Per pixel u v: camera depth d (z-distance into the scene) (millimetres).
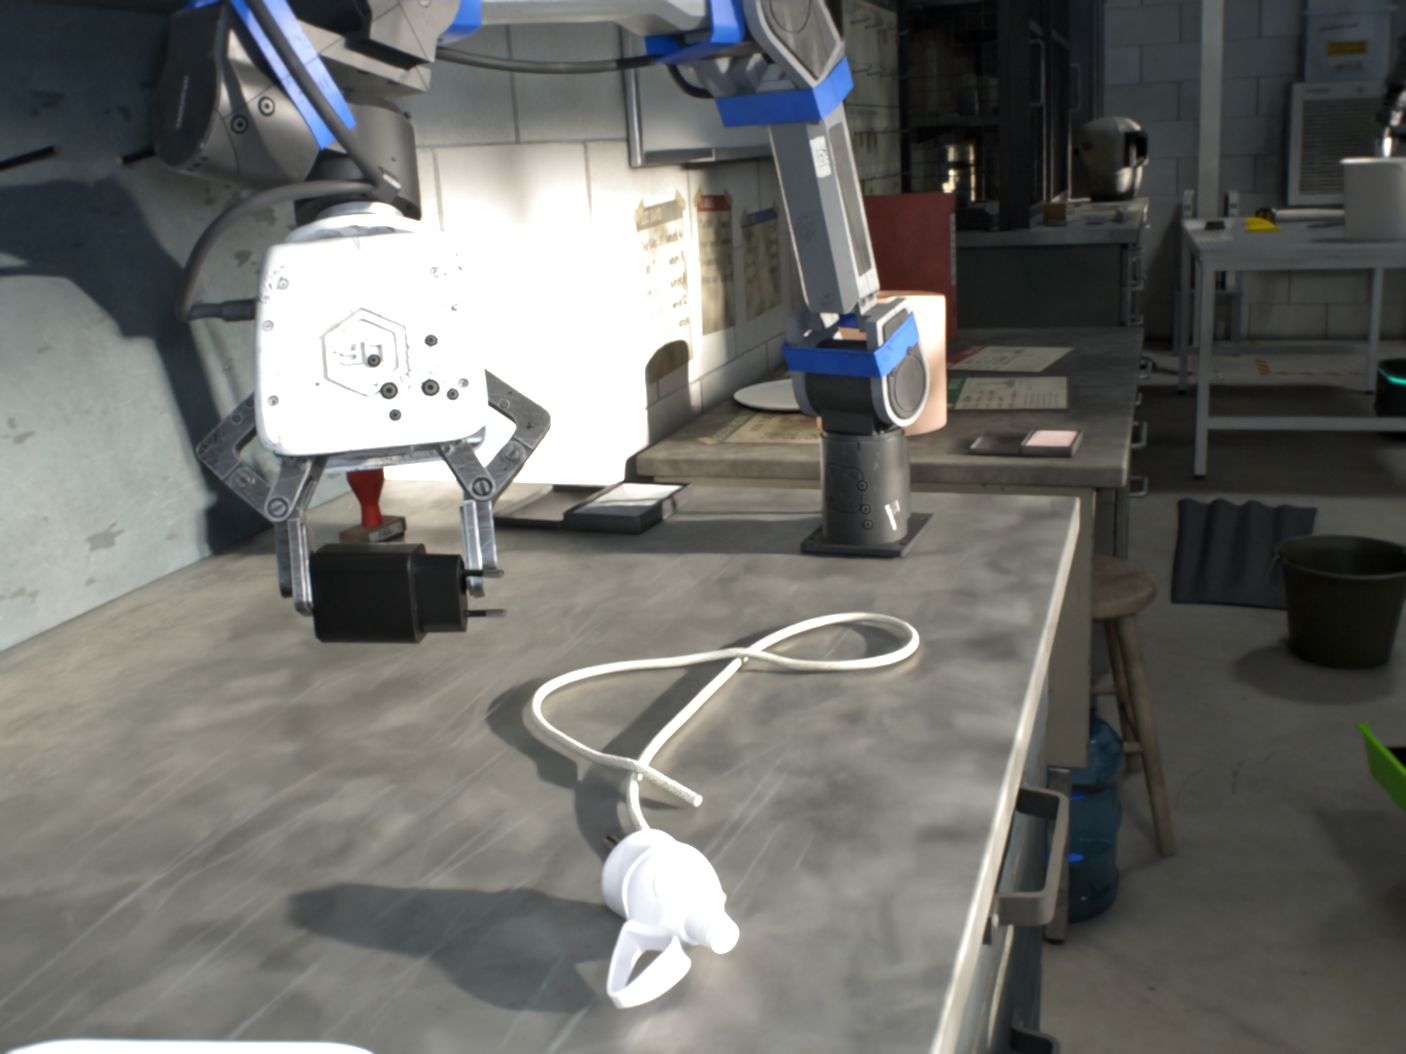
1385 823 2227
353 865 576
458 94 1463
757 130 2483
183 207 1023
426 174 1406
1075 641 1824
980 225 3831
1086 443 1852
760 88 851
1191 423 5303
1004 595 861
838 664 749
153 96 986
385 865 574
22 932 535
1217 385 6031
